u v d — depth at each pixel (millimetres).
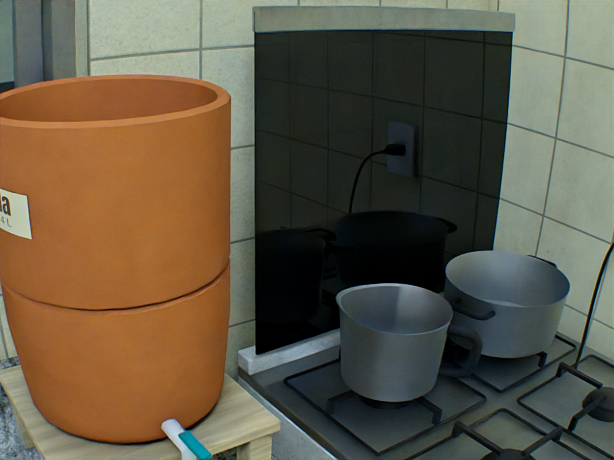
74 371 594
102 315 568
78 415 624
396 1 1018
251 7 889
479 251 1130
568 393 951
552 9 1022
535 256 1135
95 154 511
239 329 1085
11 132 513
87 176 517
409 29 940
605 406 881
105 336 577
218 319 649
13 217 547
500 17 1035
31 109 661
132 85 700
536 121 1115
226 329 678
